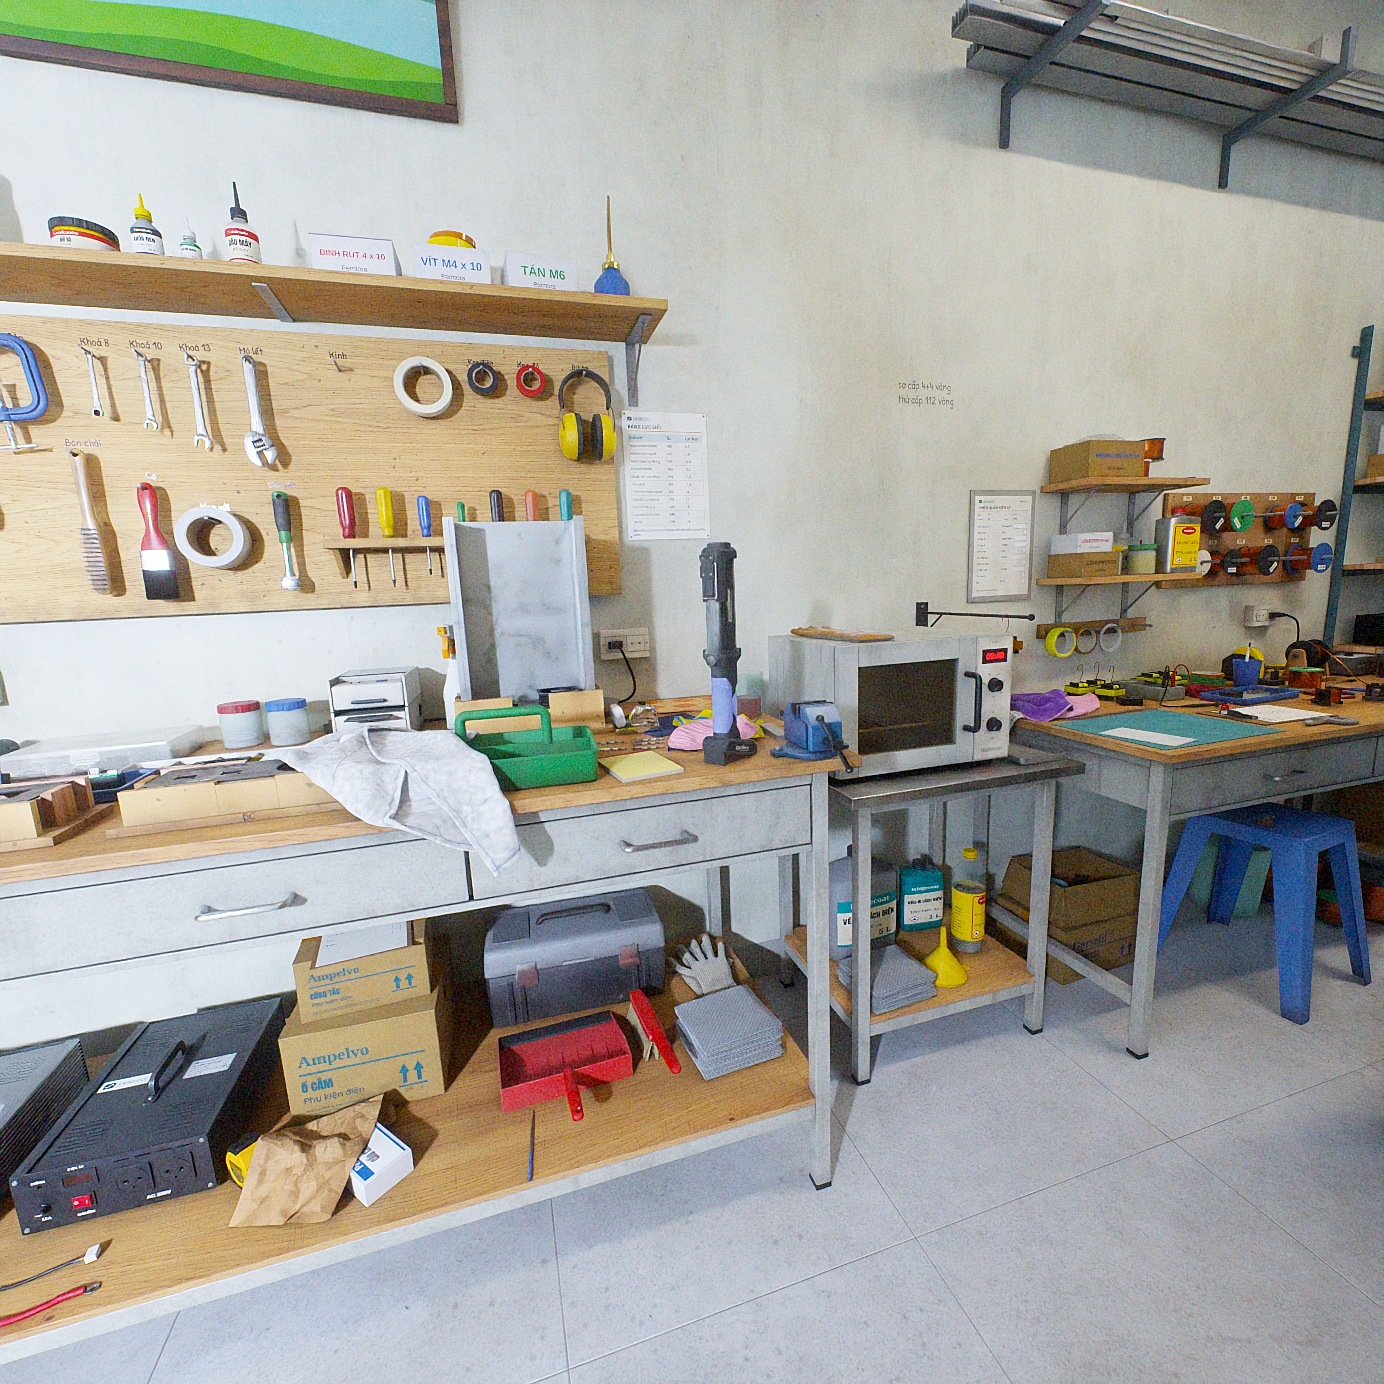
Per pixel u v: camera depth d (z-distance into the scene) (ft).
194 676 4.497
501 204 4.605
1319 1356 3.084
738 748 3.456
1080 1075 4.855
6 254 3.403
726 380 5.265
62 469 4.039
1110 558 6.115
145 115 3.972
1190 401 6.707
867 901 4.605
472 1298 3.496
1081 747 5.215
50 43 3.738
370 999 3.983
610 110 4.717
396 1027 3.917
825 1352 3.184
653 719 4.216
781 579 5.673
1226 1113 4.466
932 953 5.289
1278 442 7.158
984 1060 5.045
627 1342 3.262
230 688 4.571
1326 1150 4.155
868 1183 4.063
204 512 4.146
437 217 4.503
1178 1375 3.034
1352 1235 3.627
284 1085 4.198
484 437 4.714
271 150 4.178
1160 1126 4.385
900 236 5.512
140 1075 3.860
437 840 2.724
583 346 4.908
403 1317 3.418
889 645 4.457
